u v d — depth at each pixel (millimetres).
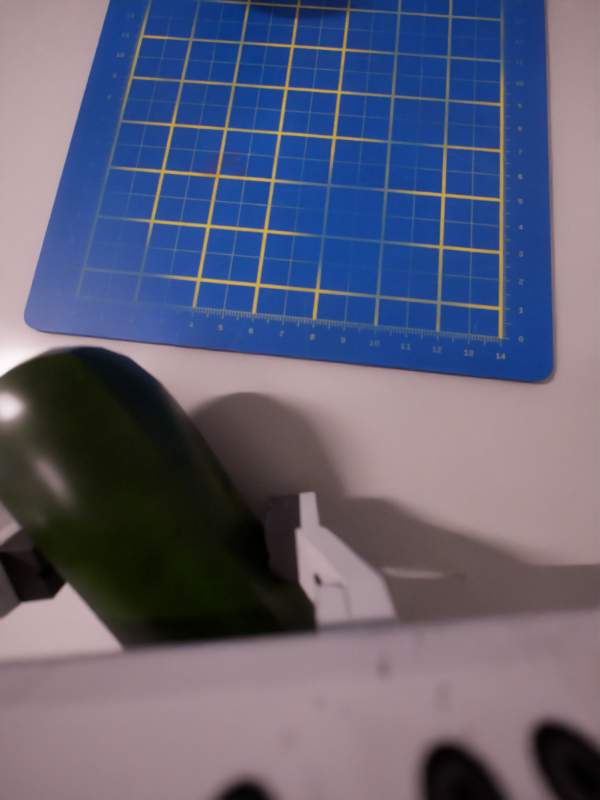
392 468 110
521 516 107
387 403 114
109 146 130
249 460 112
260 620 69
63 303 119
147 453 67
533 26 137
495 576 104
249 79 134
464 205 123
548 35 140
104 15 146
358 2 140
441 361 113
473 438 112
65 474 60
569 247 123
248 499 109
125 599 63
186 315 117
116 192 126
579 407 113
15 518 63
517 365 112
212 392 116
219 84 134
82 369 66
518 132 128
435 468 110
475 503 108
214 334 116
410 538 106
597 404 113
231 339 115
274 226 122
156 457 68
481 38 136
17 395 60
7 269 125
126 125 131
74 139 131
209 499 74
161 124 131
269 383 116
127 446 65
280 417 114
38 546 64
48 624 104
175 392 116
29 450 59
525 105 130
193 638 63
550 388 114
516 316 115
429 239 121
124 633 64
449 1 140
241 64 136
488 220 121
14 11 148
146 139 130
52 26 146
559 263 122
